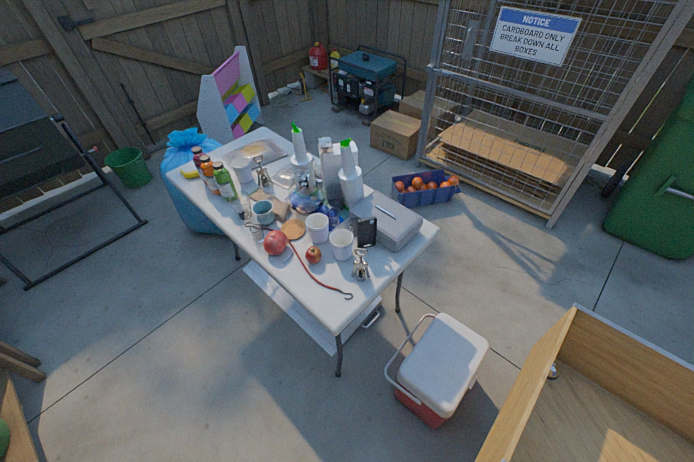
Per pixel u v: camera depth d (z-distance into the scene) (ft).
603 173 8.607
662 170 5.653
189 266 6.921
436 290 6.334
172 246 7.322
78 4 7.148
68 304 6.375
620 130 7.834
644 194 6.092
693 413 3.439
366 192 4.712
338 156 4.120
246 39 10.176
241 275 6.720
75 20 7.236
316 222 4.074
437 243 7.144
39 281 6.708
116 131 8.664
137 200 8.442
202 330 5.914
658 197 5.967
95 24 7.422
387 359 5.455
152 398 5.152
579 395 4.061
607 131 5.532
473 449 4.566
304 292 3.596
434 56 6.867
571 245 6.991
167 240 7.451
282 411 4.968
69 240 7.546
